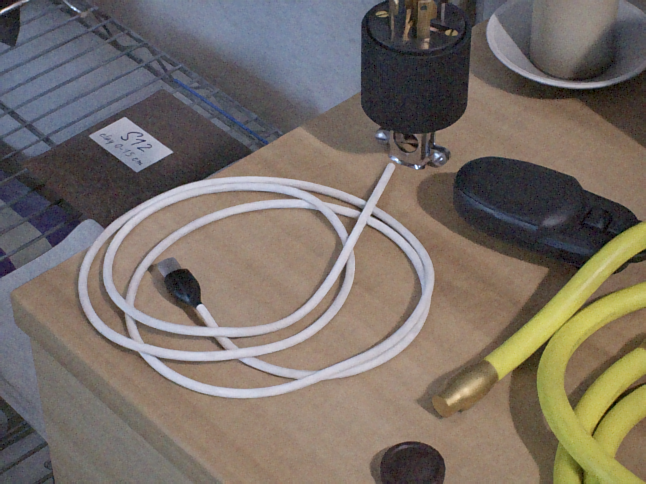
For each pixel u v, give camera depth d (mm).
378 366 785
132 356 792
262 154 906
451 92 848
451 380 756
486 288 824
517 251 845
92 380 795
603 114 930
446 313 811
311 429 755
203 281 831
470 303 816
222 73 1412
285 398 770
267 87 1368
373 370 783
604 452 711
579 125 923
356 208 871
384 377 779
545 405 737
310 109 1334
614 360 786
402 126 857
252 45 1356
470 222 841
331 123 927
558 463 725
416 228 859
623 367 763
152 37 1475
